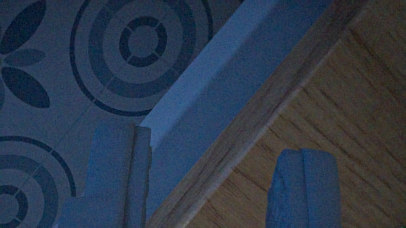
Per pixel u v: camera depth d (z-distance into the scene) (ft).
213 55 1.749
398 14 1.525
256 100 1.552
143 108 4.275
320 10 1.757
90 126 4.205
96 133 0.644
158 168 1.754
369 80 1.555
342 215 1.648
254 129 1.519
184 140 1.752
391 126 1.613
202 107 1.739
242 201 1.549
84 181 4.304
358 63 1.532
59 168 4.227
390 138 1.623
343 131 1.575
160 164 1.752
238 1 4.249
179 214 1.534
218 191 1.522
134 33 4.109
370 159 1.623
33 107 4.059
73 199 0.587
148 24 4.118
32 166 4.169
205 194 1.520
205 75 1.734
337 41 1.501
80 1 3.952
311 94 1.519
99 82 4.137
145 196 0.615
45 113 4.093
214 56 1.746
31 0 3.865
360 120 1.581
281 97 1.516
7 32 3.879
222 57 1.728
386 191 1.667
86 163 4.271
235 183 1.529
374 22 1.512
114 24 4.055
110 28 4.055
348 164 1.608
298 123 1.532
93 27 4.022
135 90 4.222
